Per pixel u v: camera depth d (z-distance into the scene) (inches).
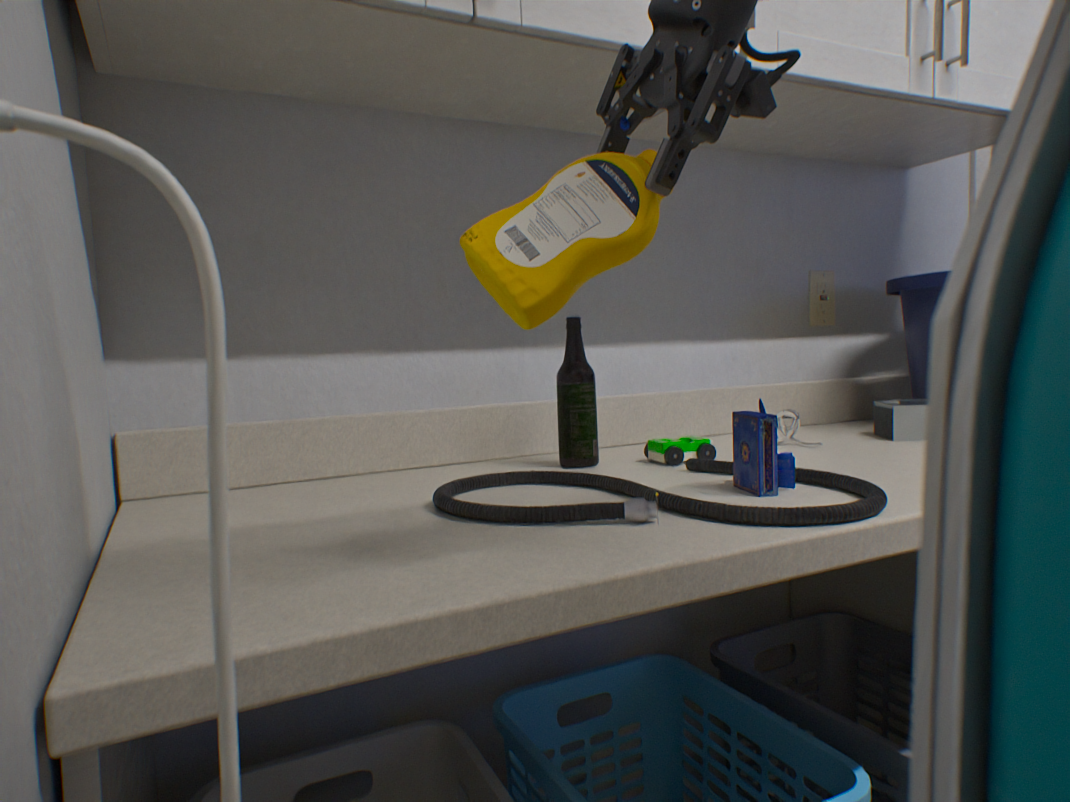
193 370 38.39
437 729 38.29
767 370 56.65
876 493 28.56
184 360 38.18
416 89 39.23
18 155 18.67
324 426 40.84
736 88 20.28
